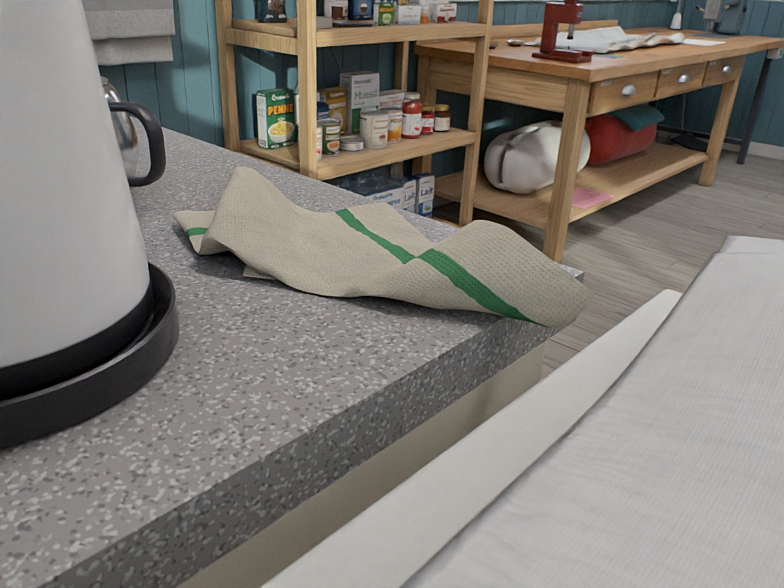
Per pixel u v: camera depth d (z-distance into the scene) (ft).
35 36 0.827
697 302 1.025
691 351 0.906
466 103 10.747
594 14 12.824
